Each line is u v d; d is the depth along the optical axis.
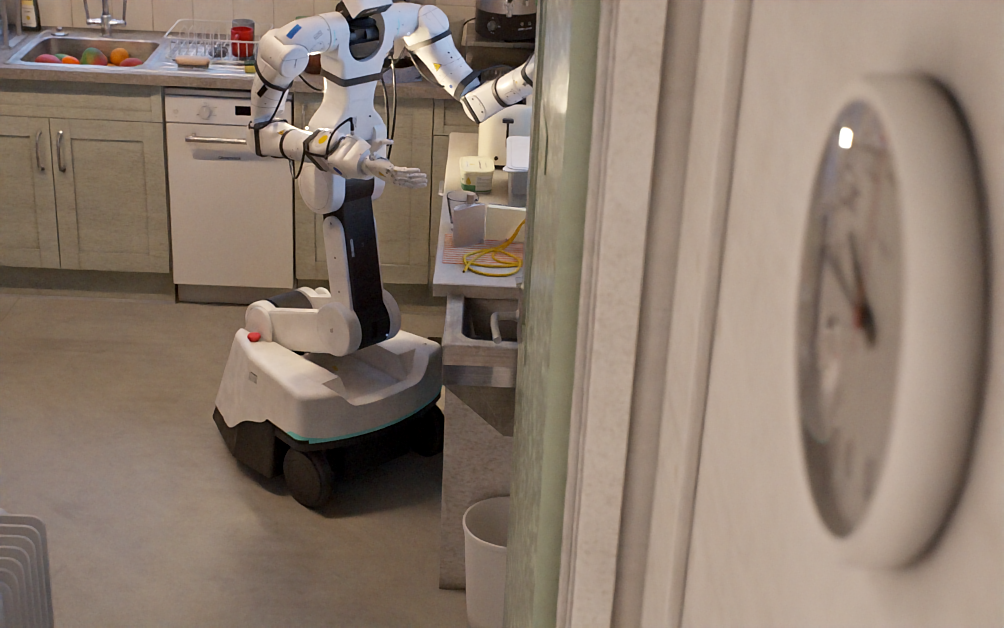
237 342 4.532
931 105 0.829
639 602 2.261
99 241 5.478
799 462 1.017
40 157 5.338
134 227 5.456
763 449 1.368
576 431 2.171
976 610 0.780
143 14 5.706
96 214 5.435
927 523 0.818
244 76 5.211
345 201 4.188
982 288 0.778
